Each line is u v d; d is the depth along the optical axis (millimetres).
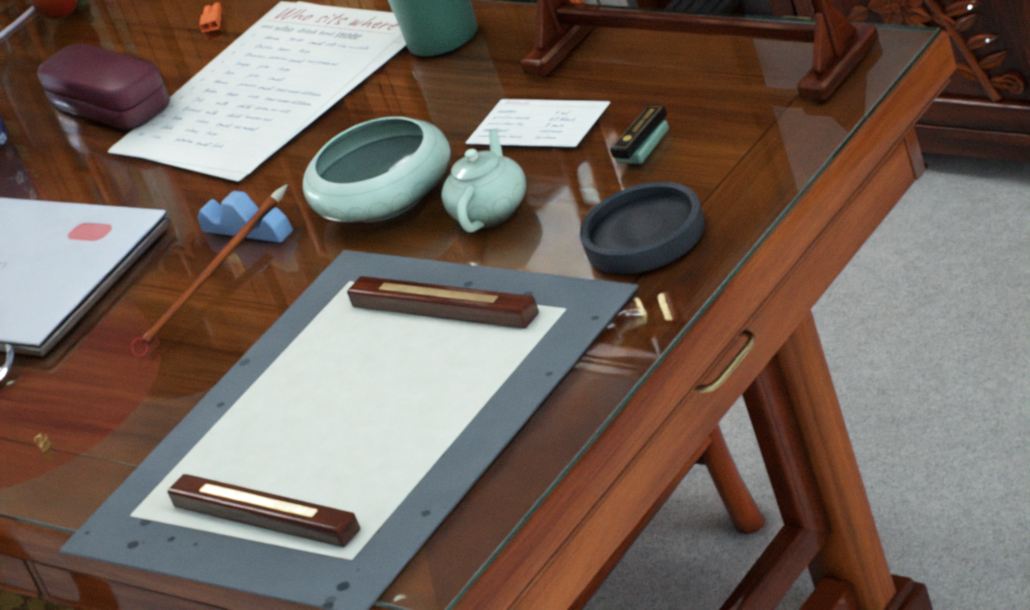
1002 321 3830
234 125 3089
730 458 3575
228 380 2685
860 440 3717
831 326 3935
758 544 3611
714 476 3581
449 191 2759
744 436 3797
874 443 3704
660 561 3642
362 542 2422
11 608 3139
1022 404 3678
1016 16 3862
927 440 3677
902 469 3645
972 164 4149
